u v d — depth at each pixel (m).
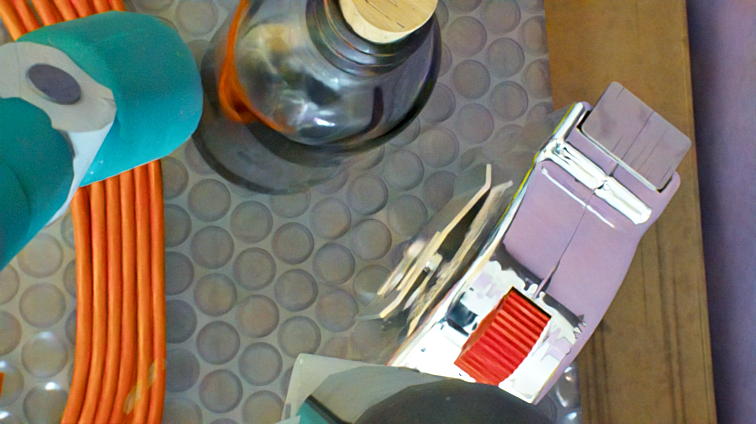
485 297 0.269
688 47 0.367
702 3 0.387
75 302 0.316
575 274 0.274
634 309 0.352
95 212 0.308
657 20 0.364
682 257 0.357
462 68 0.348
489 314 0.270
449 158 0.344
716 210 0.380
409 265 0.301
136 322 0.309
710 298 0.383
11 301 0.313
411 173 0.341
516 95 0.351
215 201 0.328
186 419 0.319
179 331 0.321
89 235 0.307
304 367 0.145
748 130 0.364
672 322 0.354
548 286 0.272
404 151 0.341
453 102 0.347
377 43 0.242
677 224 0.358
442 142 0.344
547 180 0.279
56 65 0.179
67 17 0.312
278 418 0.325
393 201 0.339
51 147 0.168
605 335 0.349
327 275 0.332
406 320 0.284
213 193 0.328
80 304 0.304
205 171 0.328
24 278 0.314
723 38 0.376
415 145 0.342
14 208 0.159
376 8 0.233
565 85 0.355
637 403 0.349
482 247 0.271
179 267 0.323
